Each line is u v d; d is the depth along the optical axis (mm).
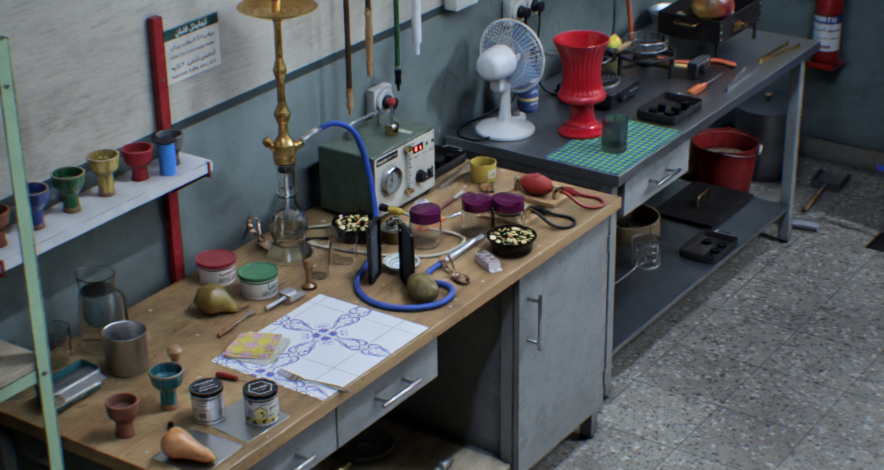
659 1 6361
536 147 5168
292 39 4547
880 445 5086
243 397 3804
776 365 5538
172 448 3533
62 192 3832
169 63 4156
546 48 5721
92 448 3617
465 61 5307
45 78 3824
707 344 5673
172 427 3671
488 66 5098
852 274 6148
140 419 3721
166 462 3559
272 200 4638
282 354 3983
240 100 4423
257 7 4221
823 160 7139
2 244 3693
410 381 4064
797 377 5465
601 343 4981
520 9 5415
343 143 4659
